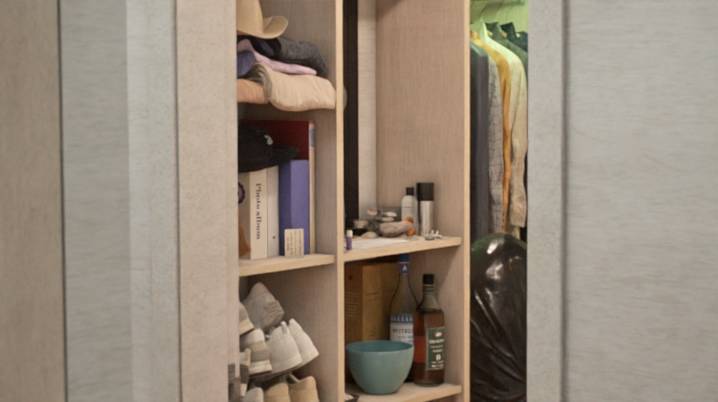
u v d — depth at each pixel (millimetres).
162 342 3702
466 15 4636
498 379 4903
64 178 1991
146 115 3706
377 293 4751
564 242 3053
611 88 2971
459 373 4721
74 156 2001
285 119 4359
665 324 2935
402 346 4687
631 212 2962
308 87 4108
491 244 5006
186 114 3661
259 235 4215
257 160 4170
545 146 3048
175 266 3667
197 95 3683
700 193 2876
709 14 2843
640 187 2948
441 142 4707
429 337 4671
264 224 4226
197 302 3714
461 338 4709
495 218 5776
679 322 2917
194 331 3711
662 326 2939
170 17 3621
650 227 2941
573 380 3060
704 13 2849
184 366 3694
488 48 5854
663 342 2940
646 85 2927
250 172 4179
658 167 2923
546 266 3064
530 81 3059
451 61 4667
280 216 4268
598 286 3014
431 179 4737
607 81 2975
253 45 4076
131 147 3743
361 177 4813
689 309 2904
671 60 2894
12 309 1946
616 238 2985
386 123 4824
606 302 3006
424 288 4691
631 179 2958
